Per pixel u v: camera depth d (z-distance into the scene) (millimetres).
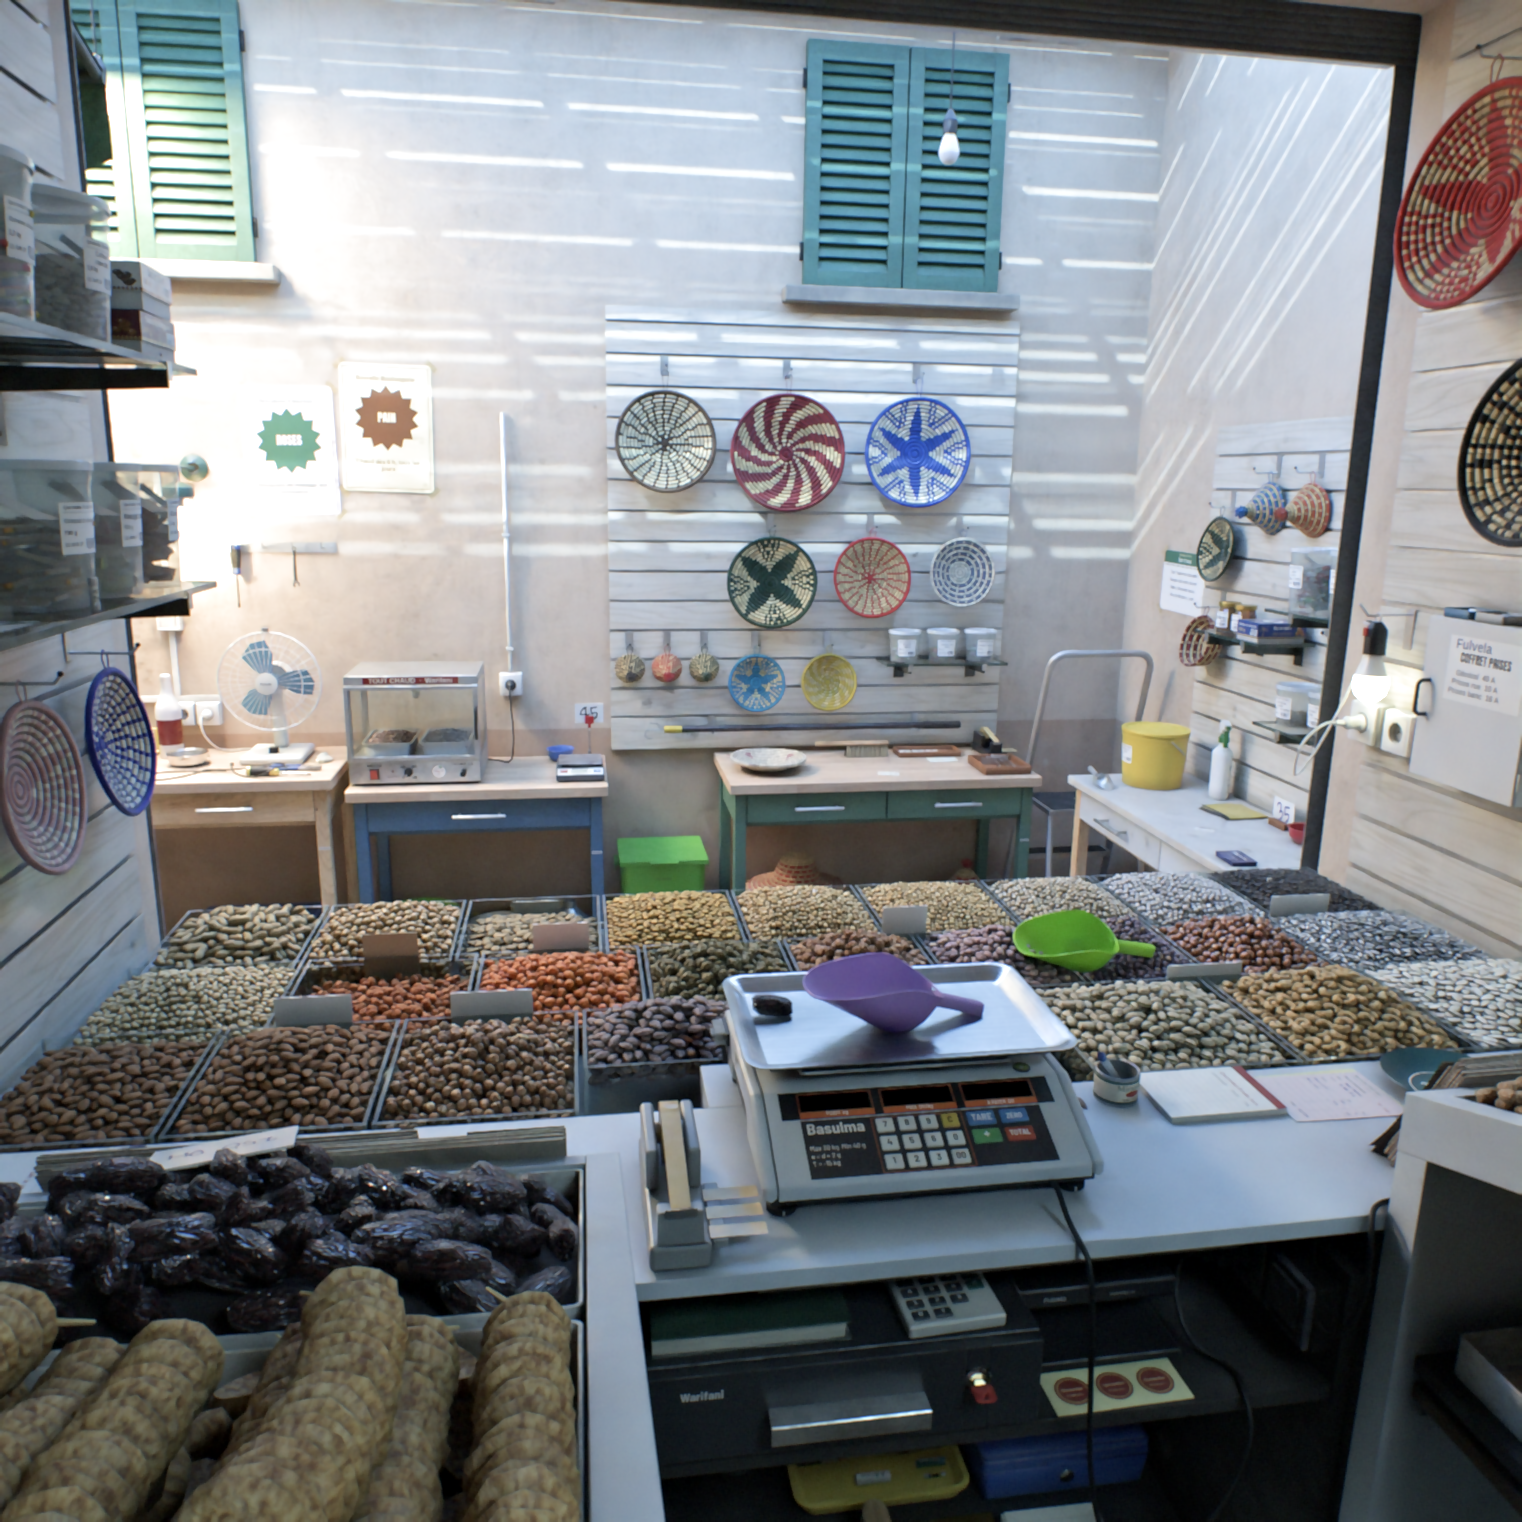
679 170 3953
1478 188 1959
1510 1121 1046
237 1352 653
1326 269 3288
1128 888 2280
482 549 4131
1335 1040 1571
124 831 1962
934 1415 1188
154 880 2240
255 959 1895
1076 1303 1309
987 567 4354
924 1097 1262
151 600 1493
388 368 3946
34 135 1673
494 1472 448
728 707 4377
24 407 1631
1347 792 2424
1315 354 3346
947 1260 1136
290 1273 683
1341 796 2443
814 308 4123
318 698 3933
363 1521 414
